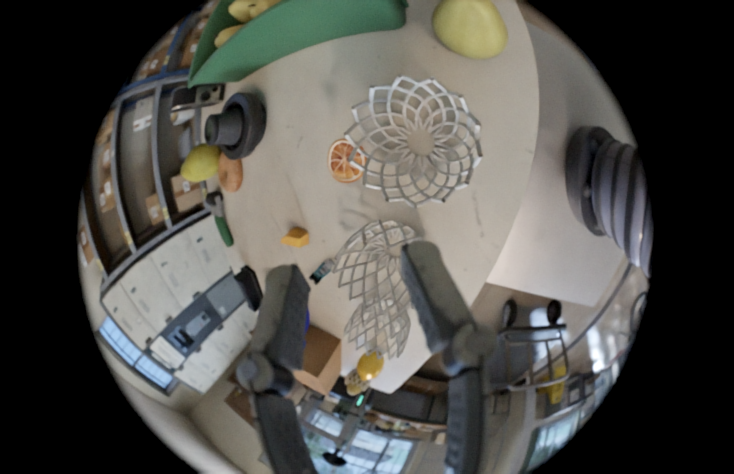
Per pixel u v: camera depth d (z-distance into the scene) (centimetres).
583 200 12.7
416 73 12.0
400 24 8.3
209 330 121.4
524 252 25.4
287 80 16.3
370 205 21.1
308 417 88.6
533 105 8.4
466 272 20.1
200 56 7.6
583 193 12.3
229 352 146.2
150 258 62.7
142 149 47.6
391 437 137.5
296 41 10.6
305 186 23.3
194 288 106.3
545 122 13.9
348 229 23.9
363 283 21.7
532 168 19.0
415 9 6.7
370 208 21.2
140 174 55.0
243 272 41.3
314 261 29.8
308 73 15.1
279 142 21.4
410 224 20.2
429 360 172.8
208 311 121.7
